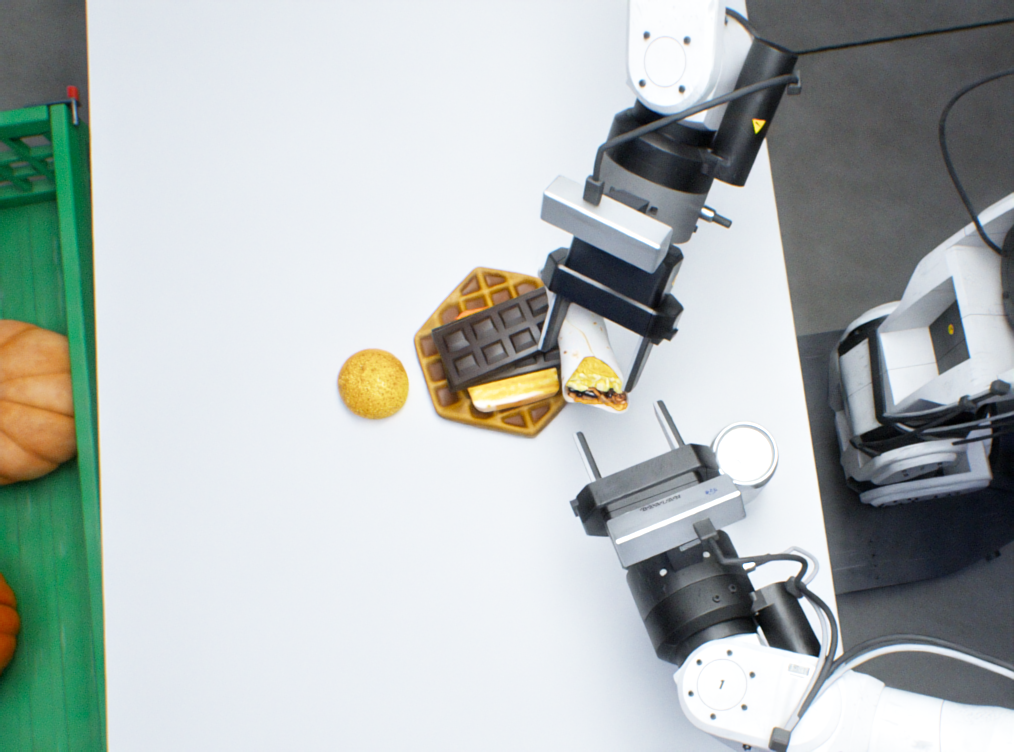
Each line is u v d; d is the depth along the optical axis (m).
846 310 1.779
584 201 0.619
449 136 1.001
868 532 1.542
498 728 0.905
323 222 0.985
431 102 1.007
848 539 1.540
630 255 0.625
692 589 0.649
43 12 1.862
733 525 0.938
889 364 1.007
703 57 0.600
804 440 0.952
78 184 1.247
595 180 0.604
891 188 1.819
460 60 1.015
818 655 0.634
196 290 0.972
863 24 1.874
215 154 0.996
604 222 0.613
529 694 0.910
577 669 0.915
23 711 1.315
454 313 0.958
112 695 0.907
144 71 1.010
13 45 1.851
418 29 1.021
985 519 1.547
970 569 1.704
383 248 0.981
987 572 1.703
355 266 0.978
